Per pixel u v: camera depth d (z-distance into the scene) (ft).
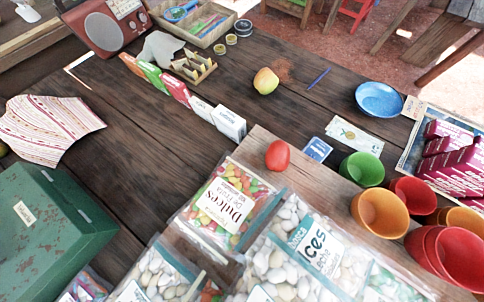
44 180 1.071
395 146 1.399
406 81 4.666
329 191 1.016
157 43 1.714
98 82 1.684
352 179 1.098
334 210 0.974
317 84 1.665
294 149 1.125
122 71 1.741
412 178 1.095
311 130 1.461
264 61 1.792
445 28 3.995
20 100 1.173
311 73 1.723
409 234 0.871
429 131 1.386
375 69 4.845
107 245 1.123
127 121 1.502
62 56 1.947
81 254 0.980
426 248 0.748
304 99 1.592
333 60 4.989
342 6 5.791
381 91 1.579
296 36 5.432
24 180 1.012
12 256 0.858
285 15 5.864
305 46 5.244
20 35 1.608
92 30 1.553
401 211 0.842
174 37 1.947
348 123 1.485
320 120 1.500
